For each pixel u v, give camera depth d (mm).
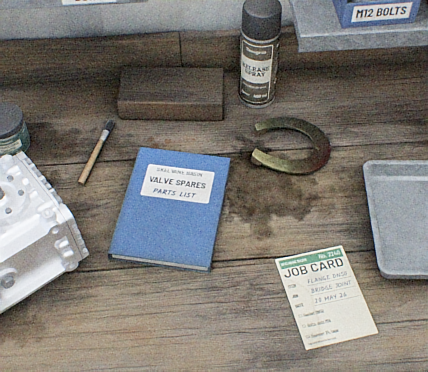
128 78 1210
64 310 991
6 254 897
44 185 940
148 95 1186
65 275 1025
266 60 1140
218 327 975
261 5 1087
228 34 1211
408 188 1118
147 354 951
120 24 1208
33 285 980
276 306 995
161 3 1199
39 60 1219
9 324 977
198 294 1007
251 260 1041
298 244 1058
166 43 1212
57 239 936
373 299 1002
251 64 1150
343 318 982
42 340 963
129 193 1093
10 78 1247
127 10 1186
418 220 1081
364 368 940
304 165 1139
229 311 990
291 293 1006
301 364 943
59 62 1226
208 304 997
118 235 1046
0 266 915
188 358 948
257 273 1028
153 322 980
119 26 1212
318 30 961
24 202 914
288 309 992
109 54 1221
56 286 1013
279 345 959
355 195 1114
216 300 1001
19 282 964
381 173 1125
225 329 974
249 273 1028
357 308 992
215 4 1232
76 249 977
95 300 1000
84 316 985
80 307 994
